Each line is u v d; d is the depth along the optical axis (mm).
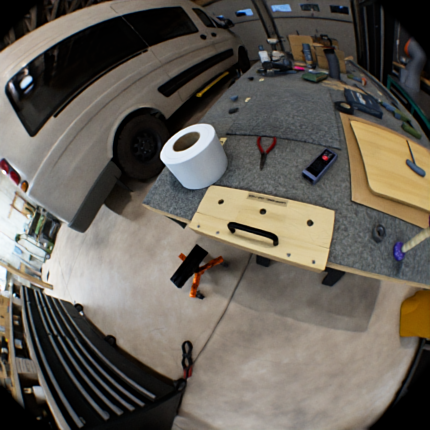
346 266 211
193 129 404
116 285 1395
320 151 340
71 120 862
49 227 3173
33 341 261
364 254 196
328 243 237
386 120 260
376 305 481
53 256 2585
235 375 660
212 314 965
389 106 246
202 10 1226
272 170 373
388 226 182
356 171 267
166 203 459
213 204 381
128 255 1520
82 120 946
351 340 461
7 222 1745
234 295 982
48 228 3143
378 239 182
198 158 351
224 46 2027
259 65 909
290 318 761
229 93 708
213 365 751
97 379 353
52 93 1229
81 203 1188
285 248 270
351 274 702
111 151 1302
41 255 2916
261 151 405
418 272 87
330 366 427
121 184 1610
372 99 290
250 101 575
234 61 2486
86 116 962
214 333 887
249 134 463
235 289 1001
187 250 1290
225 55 2125
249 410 422
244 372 656
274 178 360
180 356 853
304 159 350
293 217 290
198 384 677
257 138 448
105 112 1111
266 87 611
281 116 455
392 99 250
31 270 2336
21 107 373
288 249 267
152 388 490
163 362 850
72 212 1126
